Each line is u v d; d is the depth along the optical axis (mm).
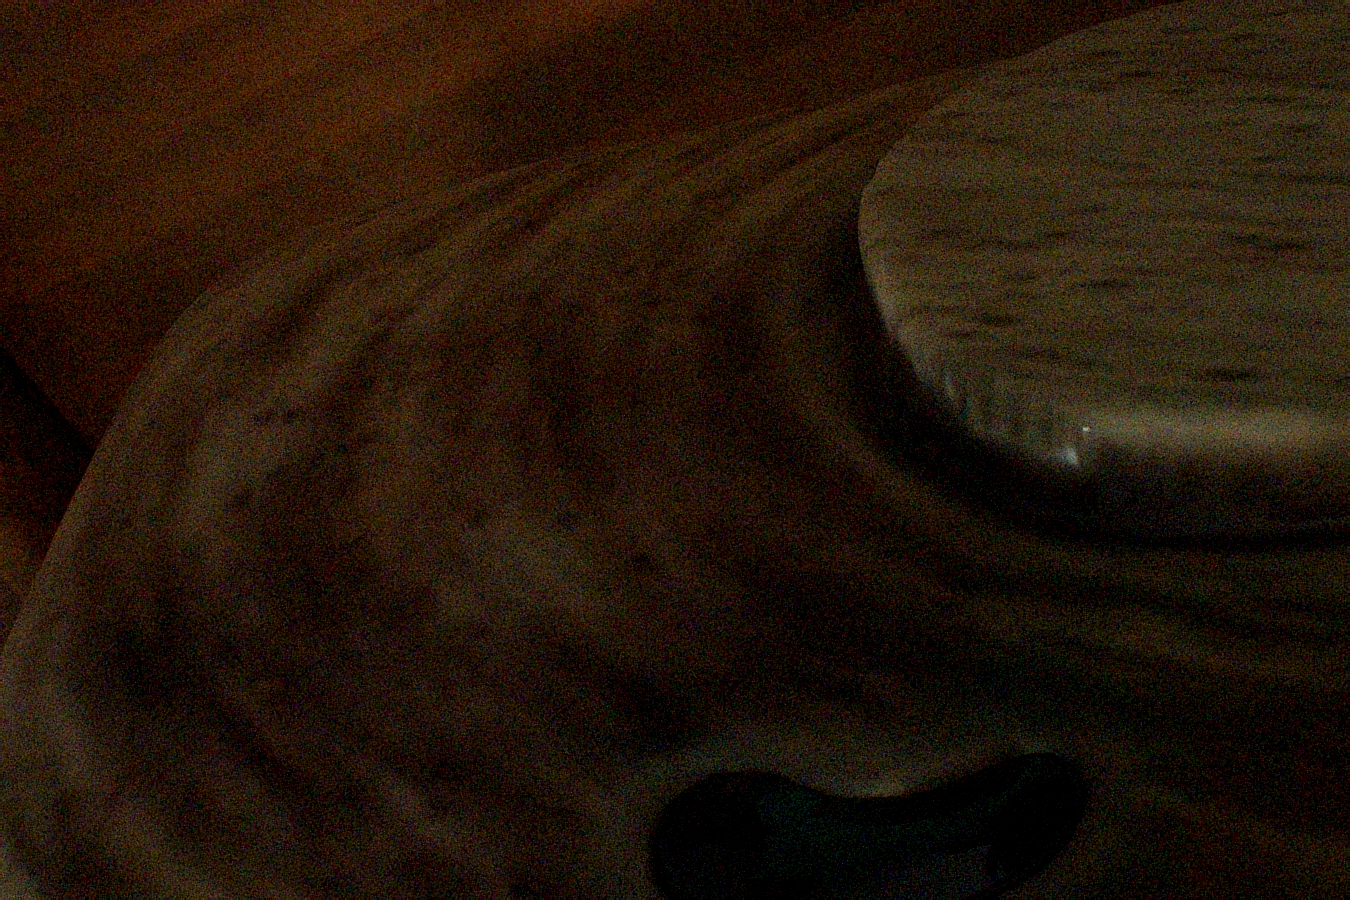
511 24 253
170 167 267
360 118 261
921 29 247
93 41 261
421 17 254
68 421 283
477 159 261
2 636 292
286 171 265
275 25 257
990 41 246
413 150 261
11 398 274
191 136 264
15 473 270
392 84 258
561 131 258
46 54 263
